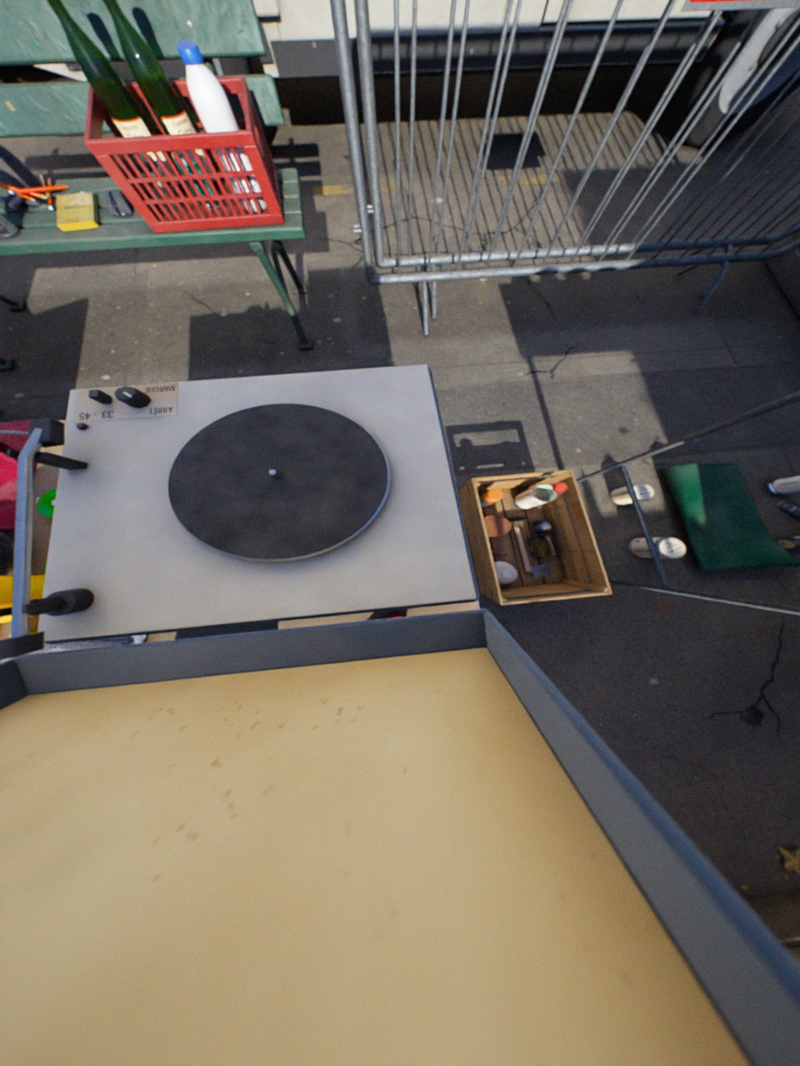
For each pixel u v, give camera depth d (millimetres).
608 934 67
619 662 918
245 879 83
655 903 70
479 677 166
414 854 85
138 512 219
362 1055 55
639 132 1555
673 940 66
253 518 205
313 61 1123
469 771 110
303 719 145
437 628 196
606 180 1461
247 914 76
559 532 952
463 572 210
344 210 1391
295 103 1586
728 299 1282
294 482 212
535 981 61
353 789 107
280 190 786
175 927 74
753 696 899
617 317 1251
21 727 157
